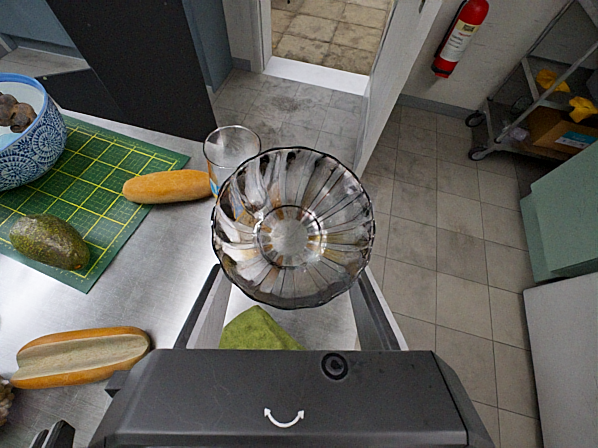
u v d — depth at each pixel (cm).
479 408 106.9
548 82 135.2
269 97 196.0
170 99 111.3
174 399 6.3
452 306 127.1
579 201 116.3
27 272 36.7
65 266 34.2
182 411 6.1
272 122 182.9
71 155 47.0
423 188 161.7
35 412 29.1
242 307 36.1
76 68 202.3
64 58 208.1
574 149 152.7
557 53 144.8
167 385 6.6
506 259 141.0
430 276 134.0
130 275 37.4
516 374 113.7
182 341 8.9
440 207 155.4
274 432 5.8
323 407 6.3
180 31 94.3
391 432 5.8
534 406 108.0
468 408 6.9
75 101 145.6
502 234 148.6
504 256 141.8
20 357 29.4
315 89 203.7
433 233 146.5
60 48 203.2
